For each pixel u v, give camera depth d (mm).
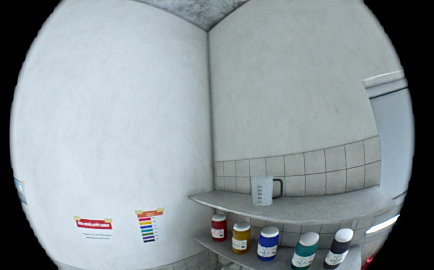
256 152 648
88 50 368
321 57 373
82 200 303
